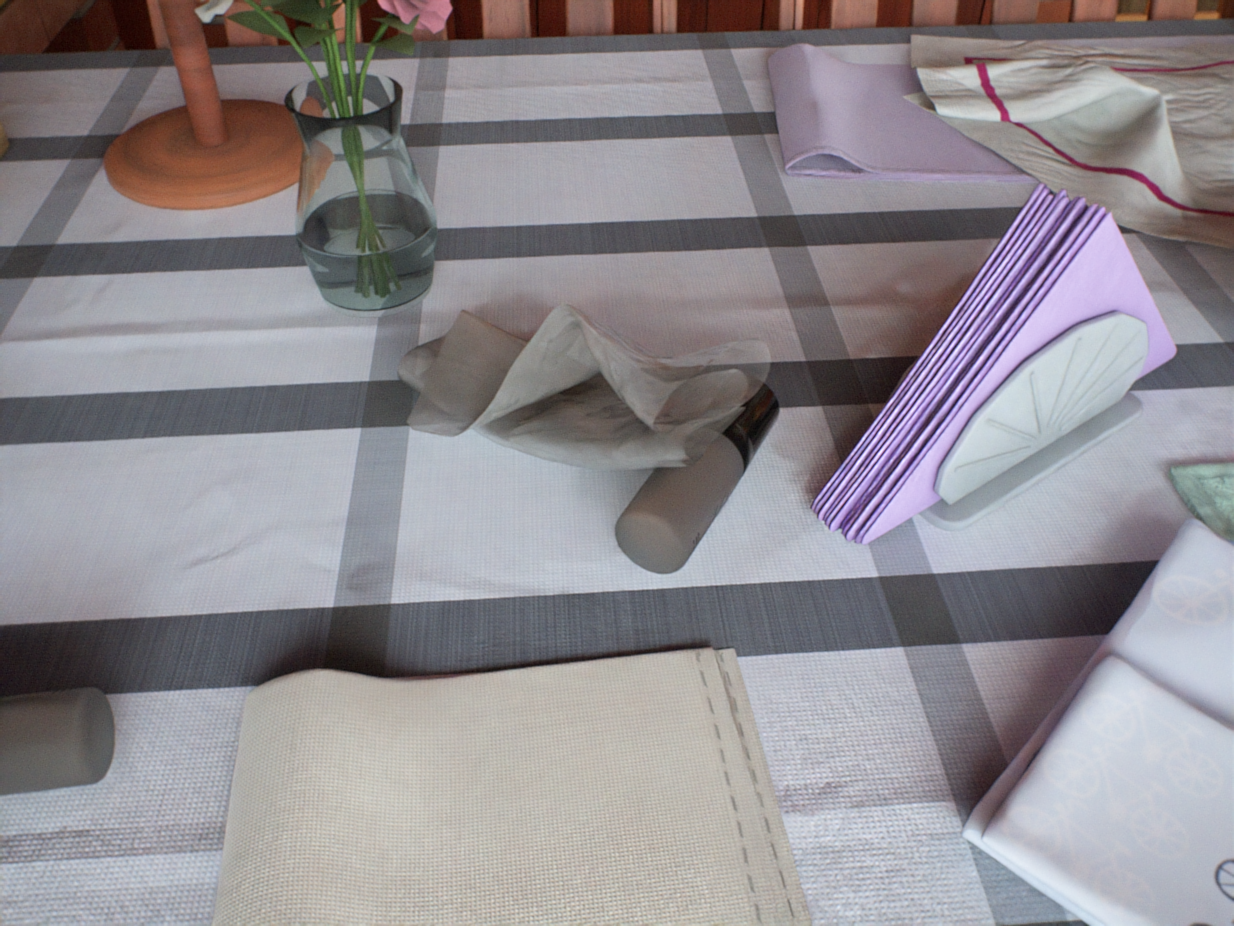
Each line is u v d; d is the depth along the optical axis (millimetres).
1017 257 473
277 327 627
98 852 387
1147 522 508
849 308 640
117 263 679
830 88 835
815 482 529
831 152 749
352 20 561
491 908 368
